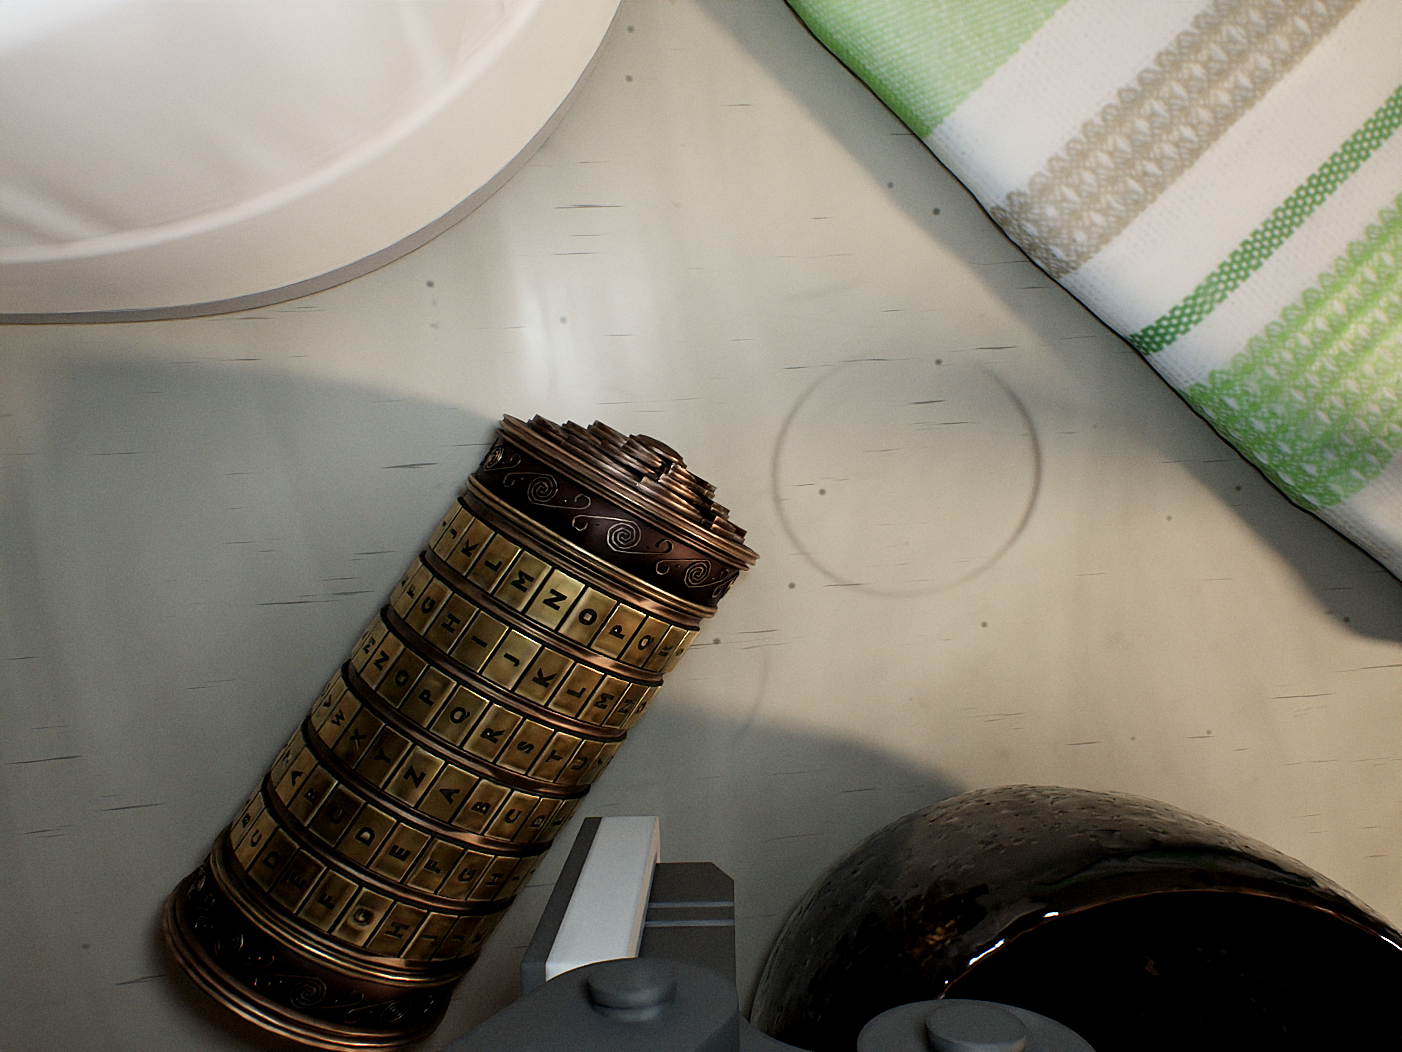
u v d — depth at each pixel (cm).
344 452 22.3
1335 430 23.6
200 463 21.9
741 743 24.4
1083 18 21.5
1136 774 26.0
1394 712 26.8
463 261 22.1
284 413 22.0
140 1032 23.3
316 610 22.7
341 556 22.6
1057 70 21.6
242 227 16.4
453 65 15.6
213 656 22.5
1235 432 23.9
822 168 22.9
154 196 14.4
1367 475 23.9
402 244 20.6
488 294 22.3
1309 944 22.2
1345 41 22.3
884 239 23.3
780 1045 7.1
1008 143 21.8
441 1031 24.3
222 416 21.9
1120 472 24.9
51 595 21.9
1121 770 25.9
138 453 21.7
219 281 18.7
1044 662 25.3
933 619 24.7
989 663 25.1
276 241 17.5
